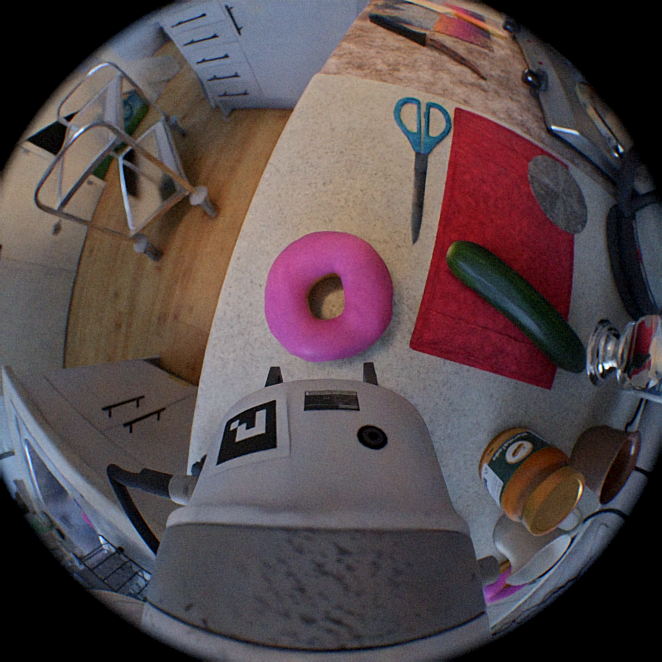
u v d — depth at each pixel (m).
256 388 0.244
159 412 0.676
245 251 0.245
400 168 0.230
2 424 0.766
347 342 0.199
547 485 0.121
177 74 1.296
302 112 0.241
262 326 0.243
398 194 0.231
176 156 1.014
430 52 0.225
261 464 0.056
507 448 0.186
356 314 0.198
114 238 1.296
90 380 0.678
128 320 1.270
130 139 0.564
